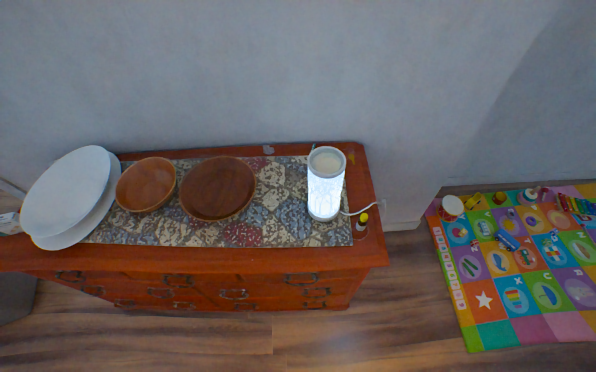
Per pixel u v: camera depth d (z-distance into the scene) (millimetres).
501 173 1818
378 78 828
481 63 775
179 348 1314
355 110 933
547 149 1612
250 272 762
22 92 786
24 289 1409
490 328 1321
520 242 1609
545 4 637
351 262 768
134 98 840
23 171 1110
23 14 614
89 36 661
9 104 821
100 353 1287
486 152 1621
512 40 711
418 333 1340
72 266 759
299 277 873
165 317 1408
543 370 1210
